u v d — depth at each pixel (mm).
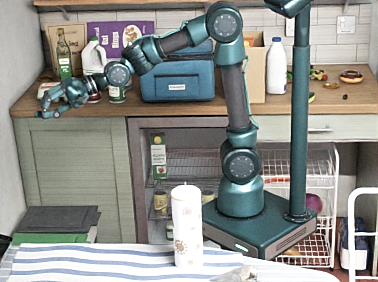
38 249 1851
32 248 1858
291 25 3191
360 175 3404
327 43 3250
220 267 1735
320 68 3228
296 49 1866
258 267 1729
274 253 2015
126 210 3065
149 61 1931
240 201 2081
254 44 2991
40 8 3298
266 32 3251
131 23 3277
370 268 3152
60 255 1820
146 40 1925
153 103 2865
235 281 1635
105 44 3300
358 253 3101
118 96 2873
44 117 1888
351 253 1780
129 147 2957
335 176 2979
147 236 3125
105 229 3126
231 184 2078
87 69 3037
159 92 2821
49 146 2968
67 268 1761
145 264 1762
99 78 1907
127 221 3089
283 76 2871
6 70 2861
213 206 2191
